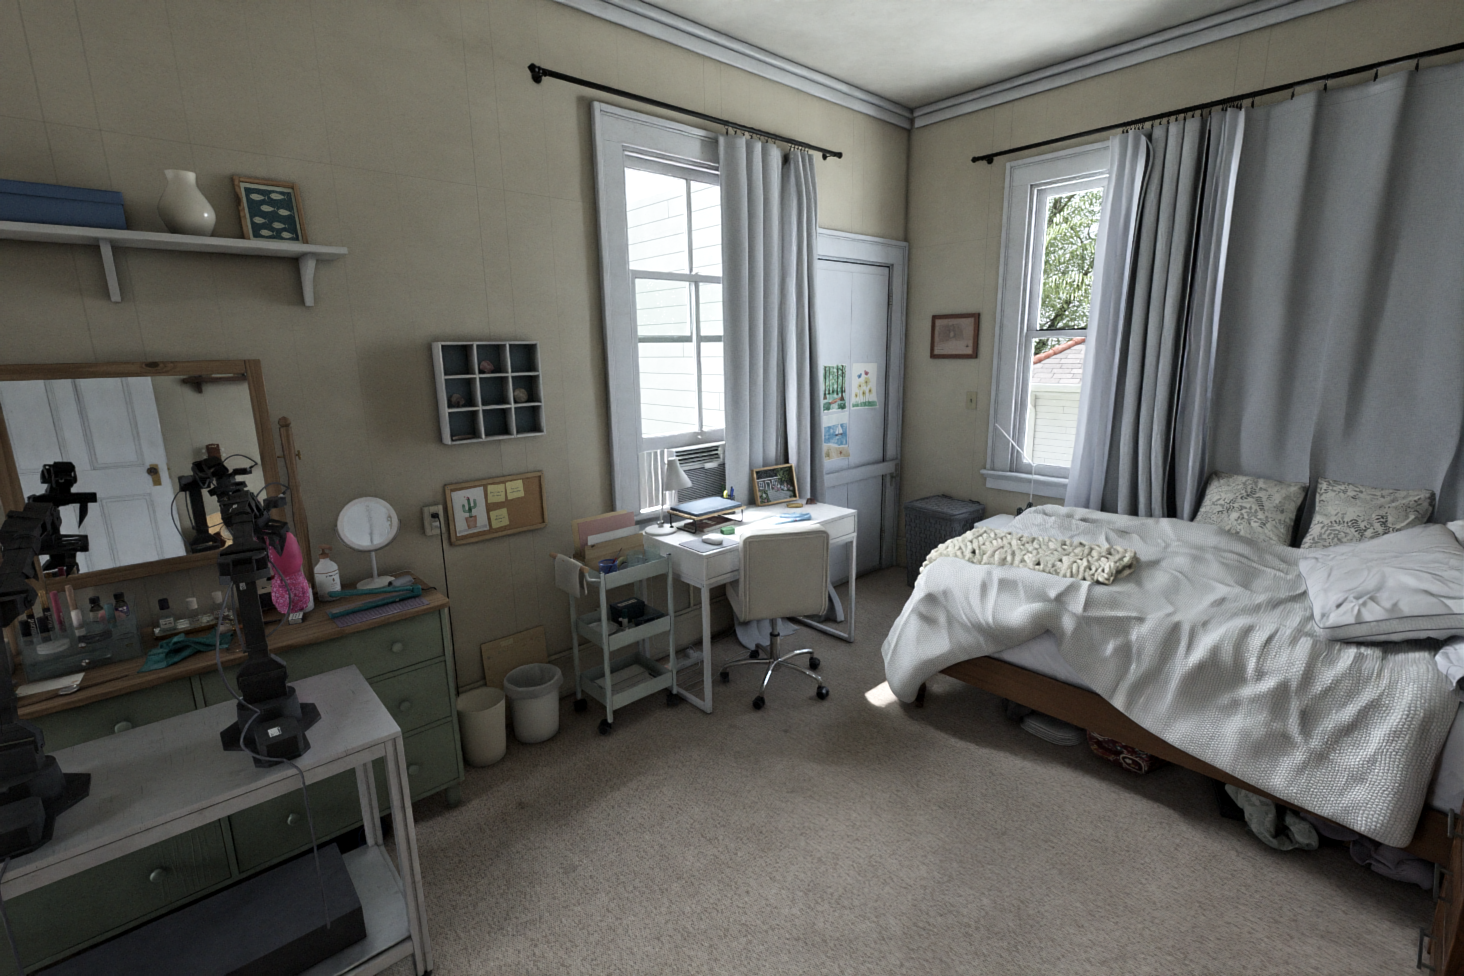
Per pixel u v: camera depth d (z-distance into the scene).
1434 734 1.776
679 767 2.669
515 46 2.647
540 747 2.820
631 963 1.821
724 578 2.992
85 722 1.710
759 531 2.939
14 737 1.346
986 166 4.110
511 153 2.697
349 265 2.369
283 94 2.173
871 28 3.241
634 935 1.908
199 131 2.047
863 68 3.708
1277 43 3.044
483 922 1.961
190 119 2.029
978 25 3.230
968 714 3.011
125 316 1.995
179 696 1.835
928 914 1.960
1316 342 3.089
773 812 2.401
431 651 2.293
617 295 3.103
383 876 1.949
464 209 2.606
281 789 1.486
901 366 4.739
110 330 1.977
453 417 2.687
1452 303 2.698
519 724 2.832
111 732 1.748
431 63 2.453
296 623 2.123
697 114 3.179
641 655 3.266
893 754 2.727
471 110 2.570
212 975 1.537
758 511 3.620
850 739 2.837
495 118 2.635
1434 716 1.776
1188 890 2.028
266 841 2.033
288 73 2.174
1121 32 3.332
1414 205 2.759
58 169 1.859
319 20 2.209
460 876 2.134
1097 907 1.973
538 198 2.800
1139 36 3.379
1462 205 2.630
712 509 3.251
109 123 1.913
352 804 2.189
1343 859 2.137
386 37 2.345
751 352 3.624
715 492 3.720
